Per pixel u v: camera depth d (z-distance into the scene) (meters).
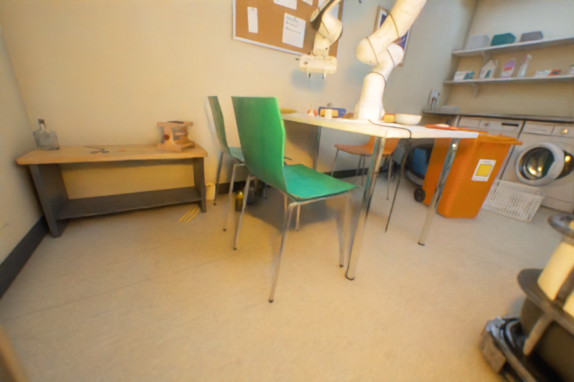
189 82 1.528
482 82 2.922
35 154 1.076
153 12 1.315
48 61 1.162
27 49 1.113
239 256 1.160
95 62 1.255
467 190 1.741
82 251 1.097
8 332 0.713
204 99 1.613
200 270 1.042
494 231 1.678
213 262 1.101
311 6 1.792
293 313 0.865
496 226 1.764
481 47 2.837
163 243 1.210
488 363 0.724
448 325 0.872
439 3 2.597
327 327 0.822
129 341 0.718
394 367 0.710
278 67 1.826
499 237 1.595
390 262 1.218
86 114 1.306
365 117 1.093
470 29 3.083
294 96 1.992
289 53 1.837
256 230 1.413
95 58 1.250
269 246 1.264
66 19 1.148
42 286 0.887
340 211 1.787
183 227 1.376
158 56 1.394
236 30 1.565
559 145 2.165
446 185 1.810
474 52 2.913
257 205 1.764
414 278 1.112
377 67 1.136
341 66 2.155
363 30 2.153
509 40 2.643
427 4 2.498
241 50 1.636
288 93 1.951
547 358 0.607
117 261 1.052
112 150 1.274
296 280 1.032
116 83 1.331
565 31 2.402
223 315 0.832
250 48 1.664
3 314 0.767
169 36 1.390
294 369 0.681
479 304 0.987
